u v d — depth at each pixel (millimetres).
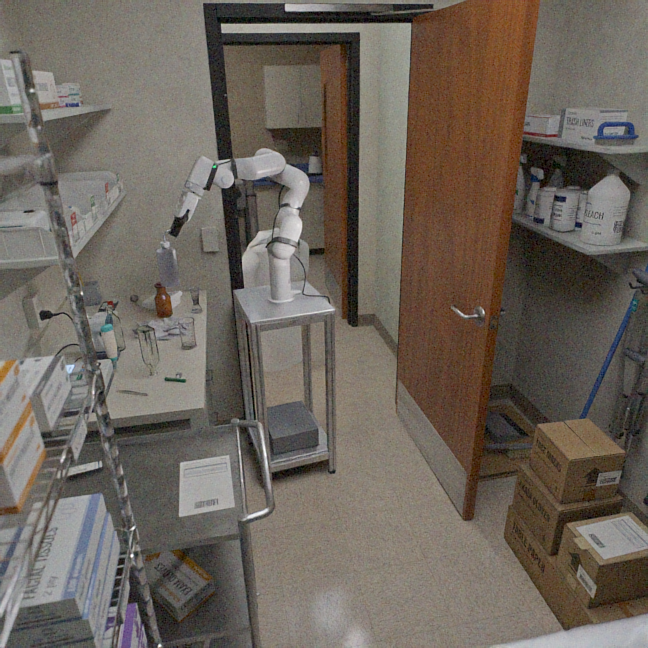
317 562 2210
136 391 1773
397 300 3723
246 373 2761
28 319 1871
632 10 2083
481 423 2175
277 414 2776
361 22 2350
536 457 2057
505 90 1704
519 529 2162
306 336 2794
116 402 1713
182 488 1423
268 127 5743
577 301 2590
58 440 1646
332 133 4194
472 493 2329
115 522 1316
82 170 2340
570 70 2474
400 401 3071
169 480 1454
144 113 2296
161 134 2343
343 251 4242
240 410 3000
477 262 2008
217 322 2756
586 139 2107
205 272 2635
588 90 2369
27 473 671
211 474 1472
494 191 1836
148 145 2351
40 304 1915
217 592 1514
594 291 2462
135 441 1603
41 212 1486
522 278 3007
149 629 1237
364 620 1966
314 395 3408
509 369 3254
